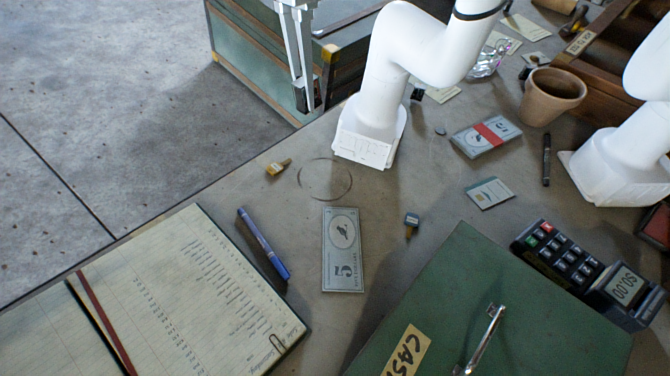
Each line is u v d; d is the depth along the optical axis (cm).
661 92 59.4
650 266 69.5
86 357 48.9
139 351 49.6
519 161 81.8
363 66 159.6
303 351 53.0
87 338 50.2
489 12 46.7
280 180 70.5
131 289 54.0
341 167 74.5
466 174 77.6
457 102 91.8
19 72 181.3
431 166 77.8
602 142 76.6
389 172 75.3
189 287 54.9
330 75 144.9
